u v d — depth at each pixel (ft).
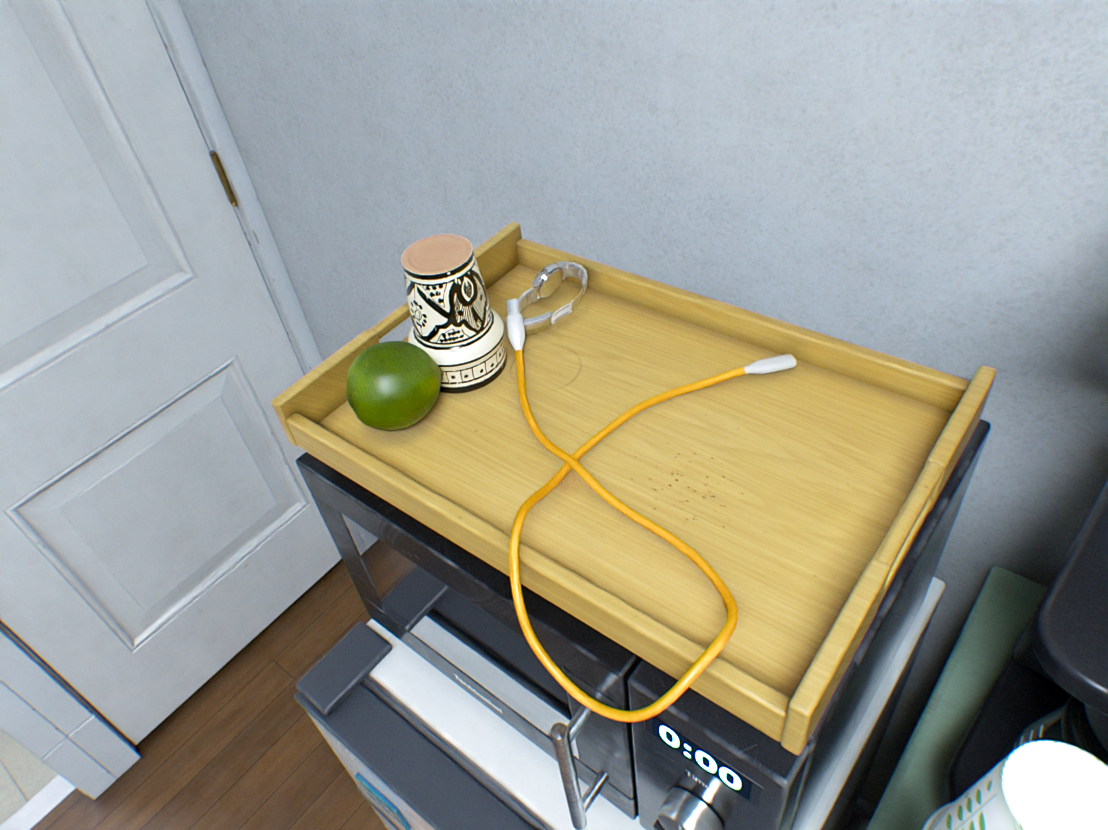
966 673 2.384
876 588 1.456
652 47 2.385
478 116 3.052
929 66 1.927
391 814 2.765
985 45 1.825
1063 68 1.755
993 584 2.587
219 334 4.891
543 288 2.405
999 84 1.853
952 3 1.817
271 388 5.359
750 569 1.676
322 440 2.009
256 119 4.147
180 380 4.799
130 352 4.485
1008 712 2.153
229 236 4.696
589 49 2.536
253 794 5.281
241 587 5.825
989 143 1.943
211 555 5.506
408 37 3.041
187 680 5.750
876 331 2.475
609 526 1.804
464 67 2.944
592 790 2.076
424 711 2.575
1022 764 1.185
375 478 1.920
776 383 2.080
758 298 2.700
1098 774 1.162
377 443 2.098
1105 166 1.815
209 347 4.870
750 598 1.626
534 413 2.108
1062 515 2.439
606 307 2.413
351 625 6.151
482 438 2.063
